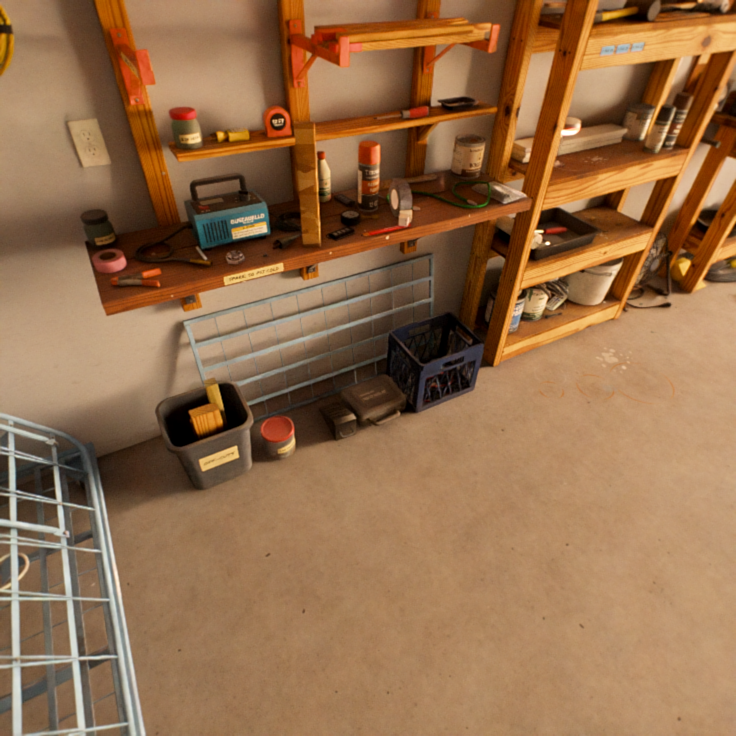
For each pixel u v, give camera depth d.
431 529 1.759
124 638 1.354
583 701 1.385
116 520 1.761
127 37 1.199
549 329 2.448
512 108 1.809
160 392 1.918
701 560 1.699
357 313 2.175
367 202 1.582
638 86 2.174
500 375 2.367
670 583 1.637
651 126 2.236
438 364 2.027
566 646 1.487
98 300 1.586
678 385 2.341
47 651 1.329
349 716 1.346
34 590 1.578
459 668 1.436
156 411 1.746
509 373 2.378
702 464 2.001
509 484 1.908
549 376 2.369
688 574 1.661
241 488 1.869
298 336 2.088
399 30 1.236
